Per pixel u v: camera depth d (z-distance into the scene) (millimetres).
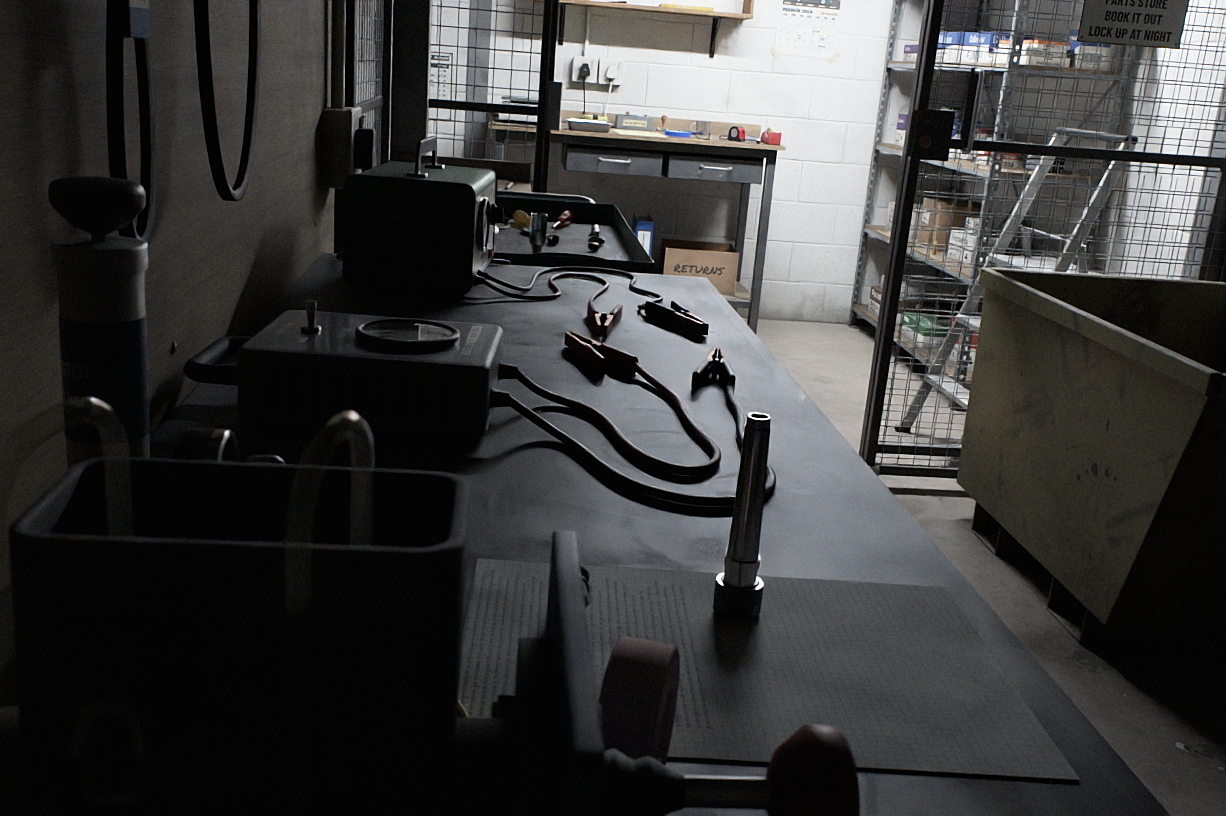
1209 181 3596
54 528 336
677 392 1167
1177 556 2544
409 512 376
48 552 306
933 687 633
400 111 3306
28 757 343
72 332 564
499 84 5663
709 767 546
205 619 314
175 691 316
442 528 377
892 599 737
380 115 3235
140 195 562
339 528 376
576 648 342
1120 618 2640
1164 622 2653
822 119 5827
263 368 944
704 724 580
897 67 5552
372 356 951
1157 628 2760
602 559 763
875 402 3612
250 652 318
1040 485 2991
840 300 6094
